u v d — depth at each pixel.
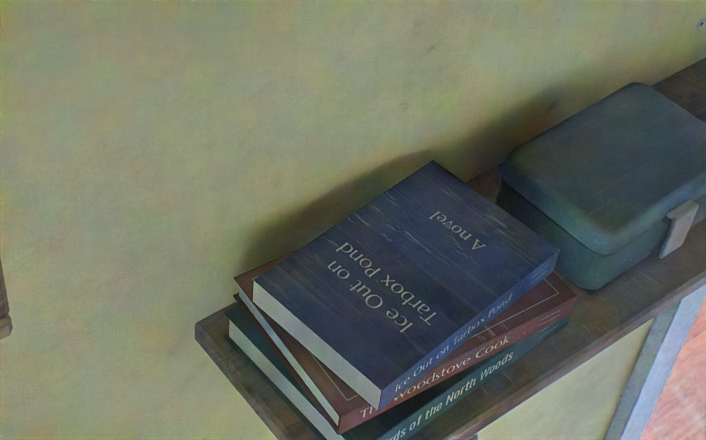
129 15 0.666
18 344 0.784
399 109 0.894
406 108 0.899
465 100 0.944
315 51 0.789
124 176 0.747
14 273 0.739
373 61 0.836
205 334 0.888
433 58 0.880
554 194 0.917
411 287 0.831
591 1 0.971
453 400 0.846
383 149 0.914
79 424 0.886
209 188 0.808
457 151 0.986
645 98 1.004
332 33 0.788
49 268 0.756
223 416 1.015
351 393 0.793
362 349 0.789
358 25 0.800
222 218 0.839
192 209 0.811
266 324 0.845
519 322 0.845
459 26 0.875
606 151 0.953
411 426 0.822
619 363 1.598
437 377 0.823
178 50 0.708
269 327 0.842
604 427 1.737
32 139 0.679
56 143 0.692
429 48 0.869
